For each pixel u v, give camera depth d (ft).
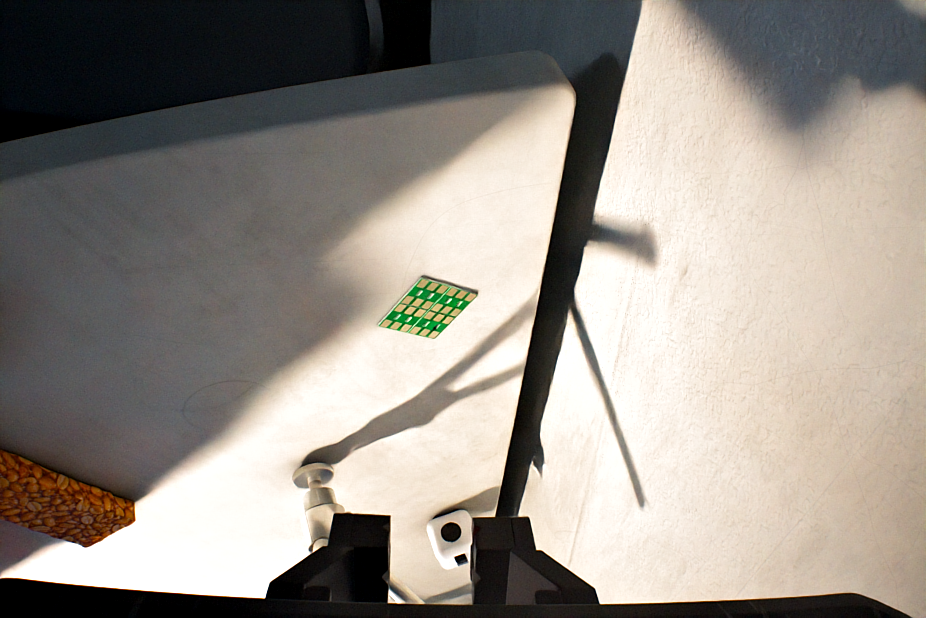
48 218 0.914
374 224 1.102
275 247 1.076
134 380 1.195
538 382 1.861
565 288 1.566
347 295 1.199
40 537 1.467
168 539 1.623
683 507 1.253
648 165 1.138
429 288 1.240
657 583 1.413
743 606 0.517
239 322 1.169
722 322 1.034
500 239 1.209
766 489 1.004
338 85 0.982
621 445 1.454
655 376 1.260
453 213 1.134
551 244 1.590
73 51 1.722
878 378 0.761
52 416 1.198
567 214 1.475
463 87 0.991
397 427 1.545
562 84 1.014
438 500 1.867
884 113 0.679
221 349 1.204
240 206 1.001
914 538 0.742
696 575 1.251
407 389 1.451
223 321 1.157
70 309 1.039
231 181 0.965
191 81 1.899
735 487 1.081
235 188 0.976
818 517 0.902
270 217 1.031
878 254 0.728
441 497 1.858
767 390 0.962
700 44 0.940
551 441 1.858
